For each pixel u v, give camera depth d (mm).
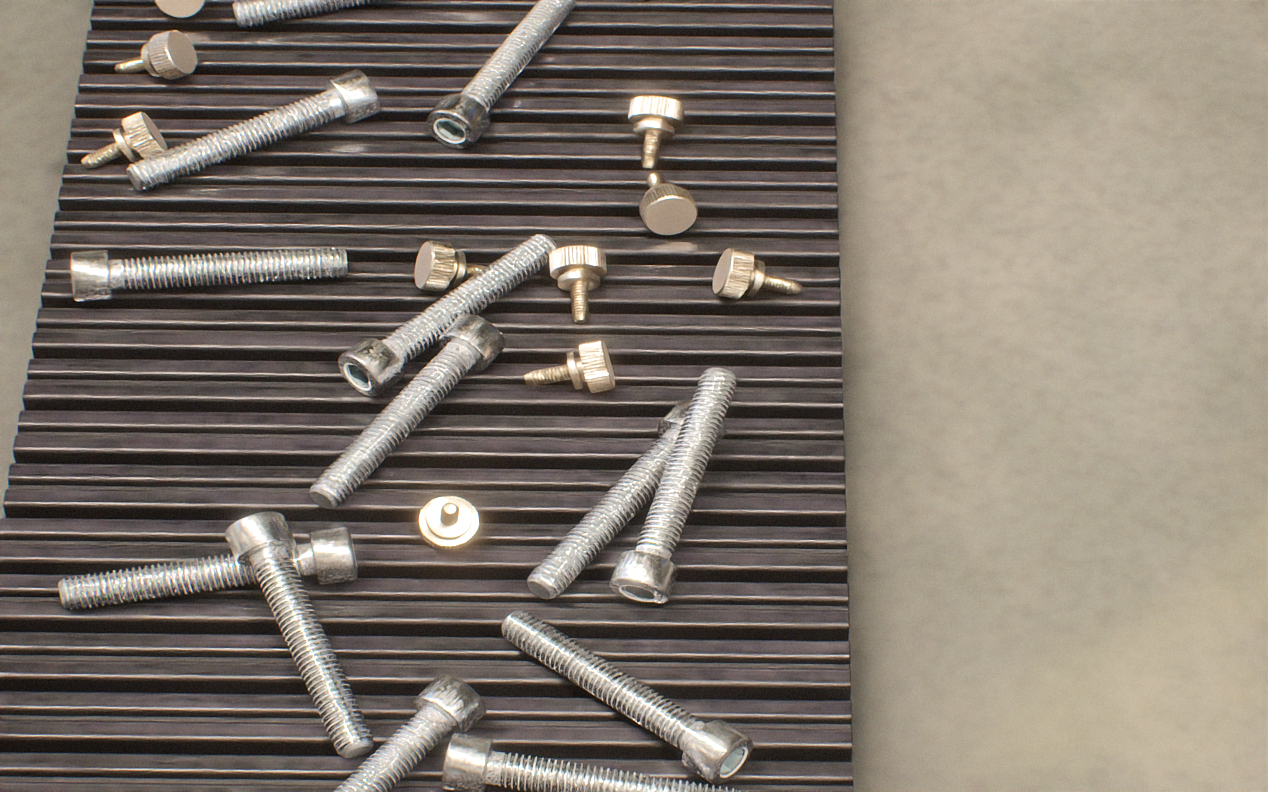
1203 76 875
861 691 748
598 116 832
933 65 877
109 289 782
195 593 735
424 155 821
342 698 707
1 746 713
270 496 752
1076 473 789
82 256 782
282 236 803
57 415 767
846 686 720
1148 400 804
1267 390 806
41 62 876
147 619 731
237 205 812
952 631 759
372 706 716
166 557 741
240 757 707
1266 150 858
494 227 806
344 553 728
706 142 827
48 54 878
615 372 776
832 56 847
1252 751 739
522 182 816
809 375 776
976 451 793
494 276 784
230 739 710
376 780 694
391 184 816
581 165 823
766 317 787
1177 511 782
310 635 712
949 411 801
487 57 843
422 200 811
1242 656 755
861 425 798
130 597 729
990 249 835
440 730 703
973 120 864
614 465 763
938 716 744
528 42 836
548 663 718
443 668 722
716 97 837
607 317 787
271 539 719
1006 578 769
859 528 778
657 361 783
